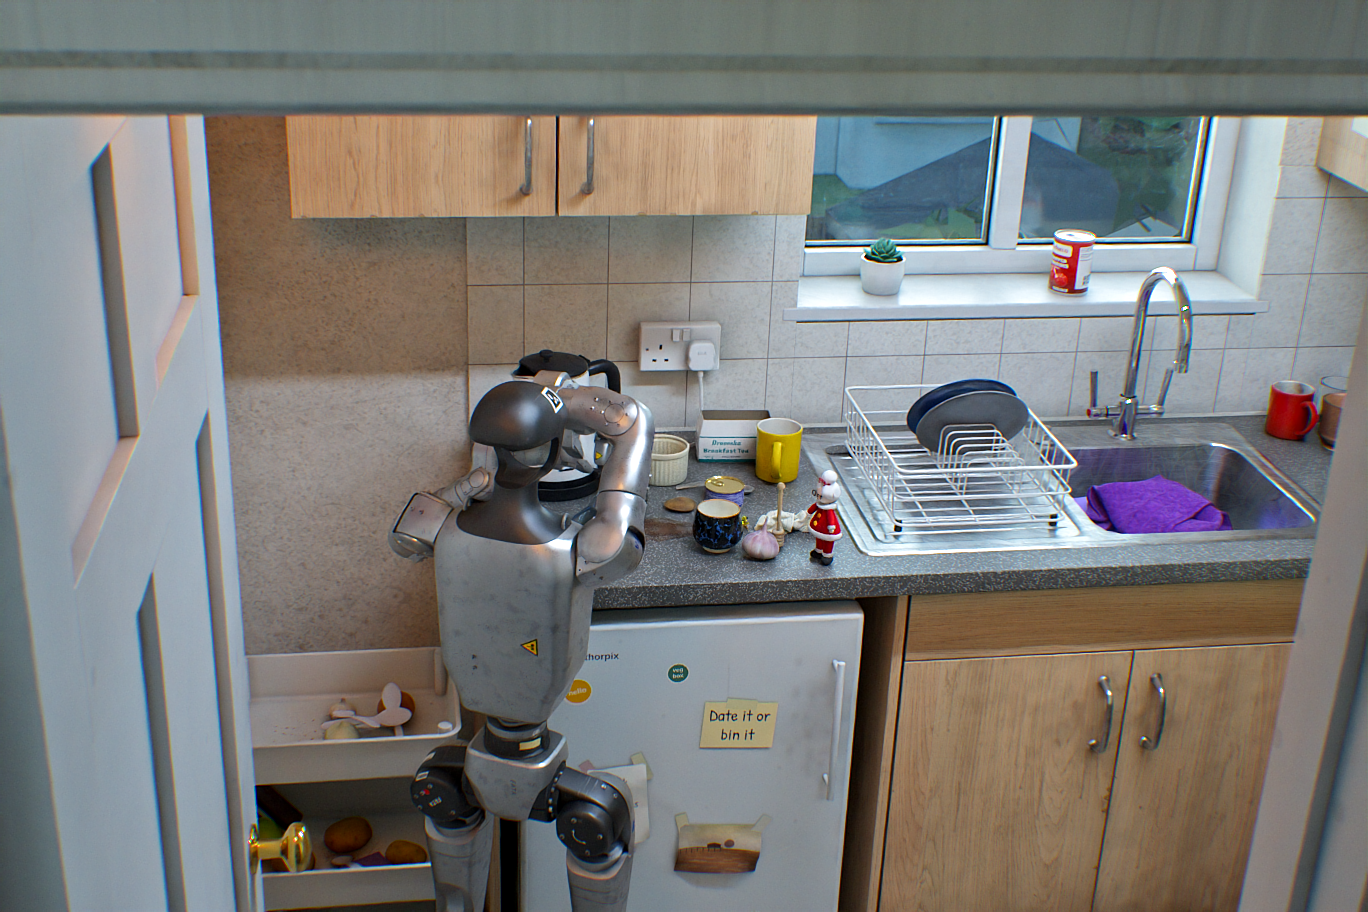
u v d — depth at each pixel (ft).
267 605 10.715
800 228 10.213
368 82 2.319
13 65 2.243
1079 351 10.831
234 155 9.560
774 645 9.042
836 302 10.519
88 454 3.761
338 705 9.586
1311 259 10.818
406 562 10.742
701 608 9.017
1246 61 2.490
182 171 4.935
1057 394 10.931
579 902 8.516
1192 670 9.656
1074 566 9.114
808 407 10.700
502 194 8.842
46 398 3.199
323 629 10.843
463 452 10.498
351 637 10.897
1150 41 2.451
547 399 7.529
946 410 9.896
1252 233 10.911
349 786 10.146
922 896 10.021
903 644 9.350
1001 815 9.867
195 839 4.853
